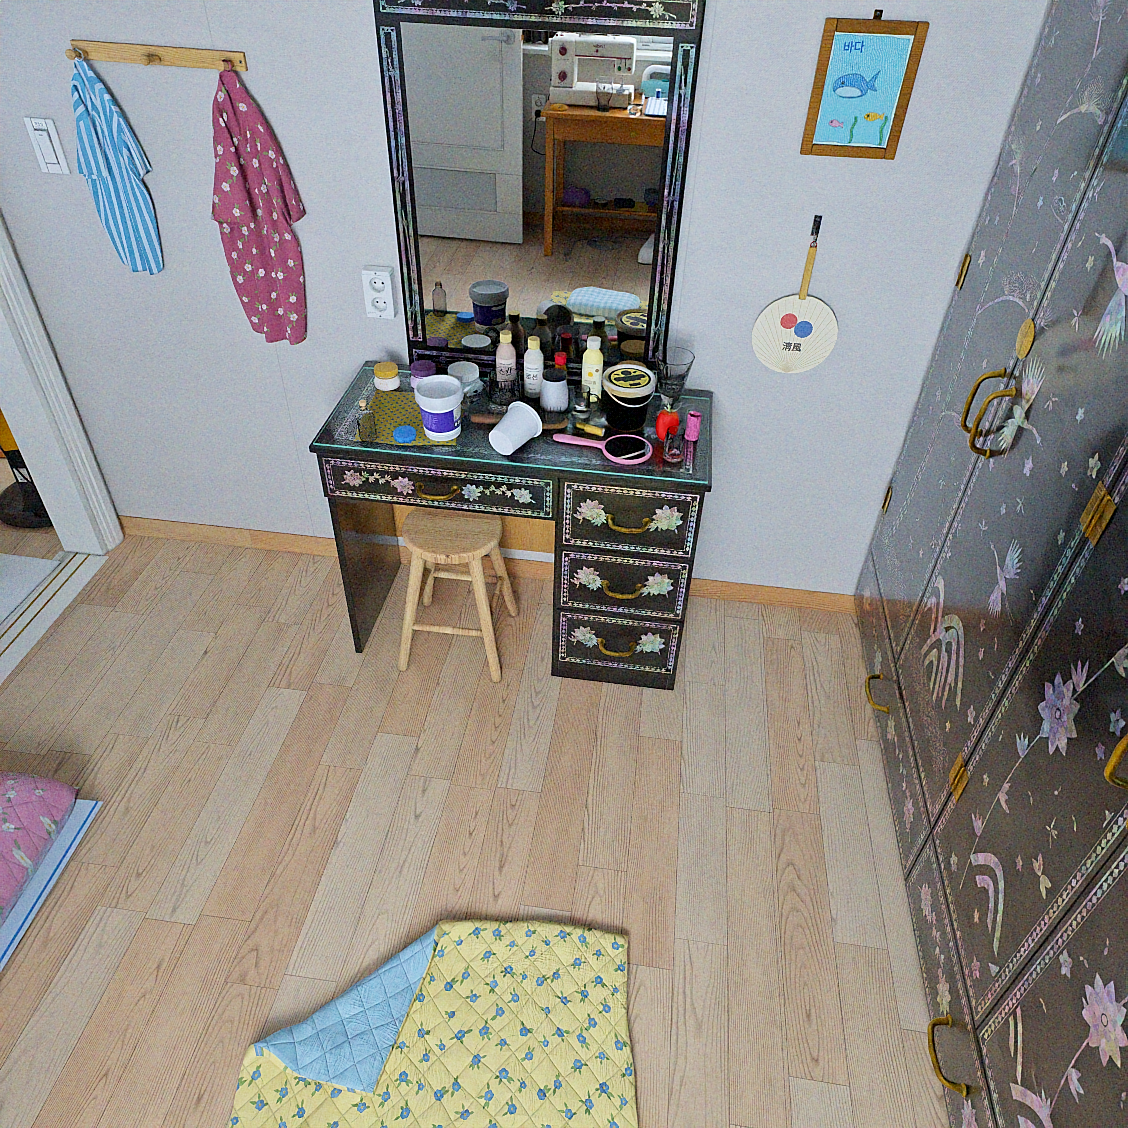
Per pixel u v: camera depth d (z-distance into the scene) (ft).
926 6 5.517
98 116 6.475
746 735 7.476
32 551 9.094
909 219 6.317
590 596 7.160
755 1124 5.247
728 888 6.393
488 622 7.542
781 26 5.683
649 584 6.987
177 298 7.530
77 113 6.428
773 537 8.275
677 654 7.449
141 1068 5.401
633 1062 5.485
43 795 6.302
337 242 7.011
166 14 6.141
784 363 7.059
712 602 8.756
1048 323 4.780
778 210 6.397
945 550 5.974
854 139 6.013
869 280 6.628
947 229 6.326
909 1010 5.775
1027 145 5.364
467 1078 5.354
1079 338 4.408
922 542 6.483
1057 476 4.473
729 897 6.340
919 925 5.732
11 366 7.695
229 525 9.135
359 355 7.637
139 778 6.997
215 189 6.567
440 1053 5.457
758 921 6.208
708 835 6.724
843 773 7.202
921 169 6.101
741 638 8.375
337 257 7.091
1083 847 3.864
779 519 8.134
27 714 7.465
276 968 5.875
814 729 7.547
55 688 7.691
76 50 6.333
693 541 6.653
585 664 7.684
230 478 8.727
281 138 6.559
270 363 7.814
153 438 8.538
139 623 8.328
